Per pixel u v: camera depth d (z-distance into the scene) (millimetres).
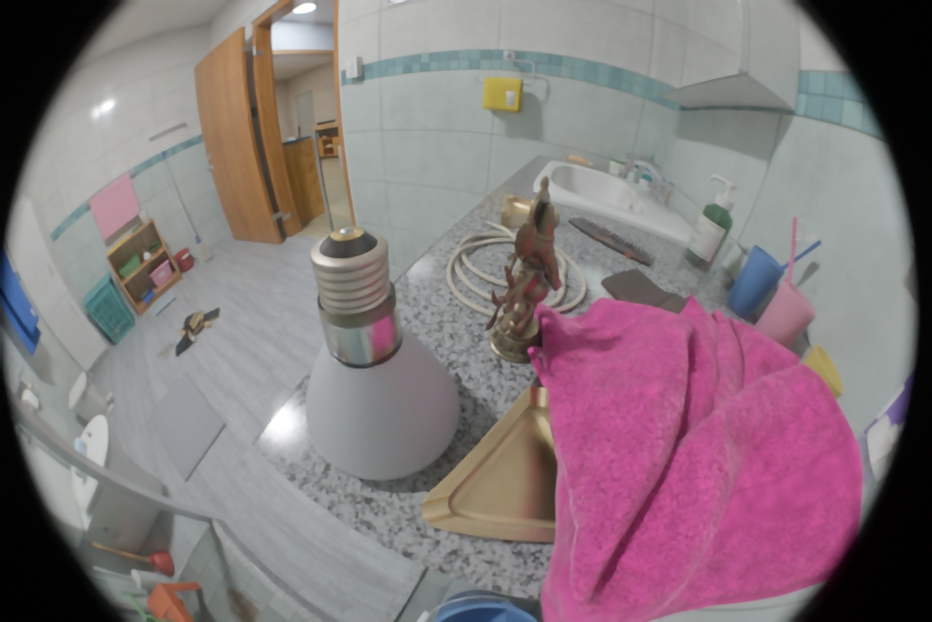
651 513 67
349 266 68
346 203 2701
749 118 198
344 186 3254
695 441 78
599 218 416
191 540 358
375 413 97
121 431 511
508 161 1019
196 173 1536
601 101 686
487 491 112
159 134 907
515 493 111
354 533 616
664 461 67
